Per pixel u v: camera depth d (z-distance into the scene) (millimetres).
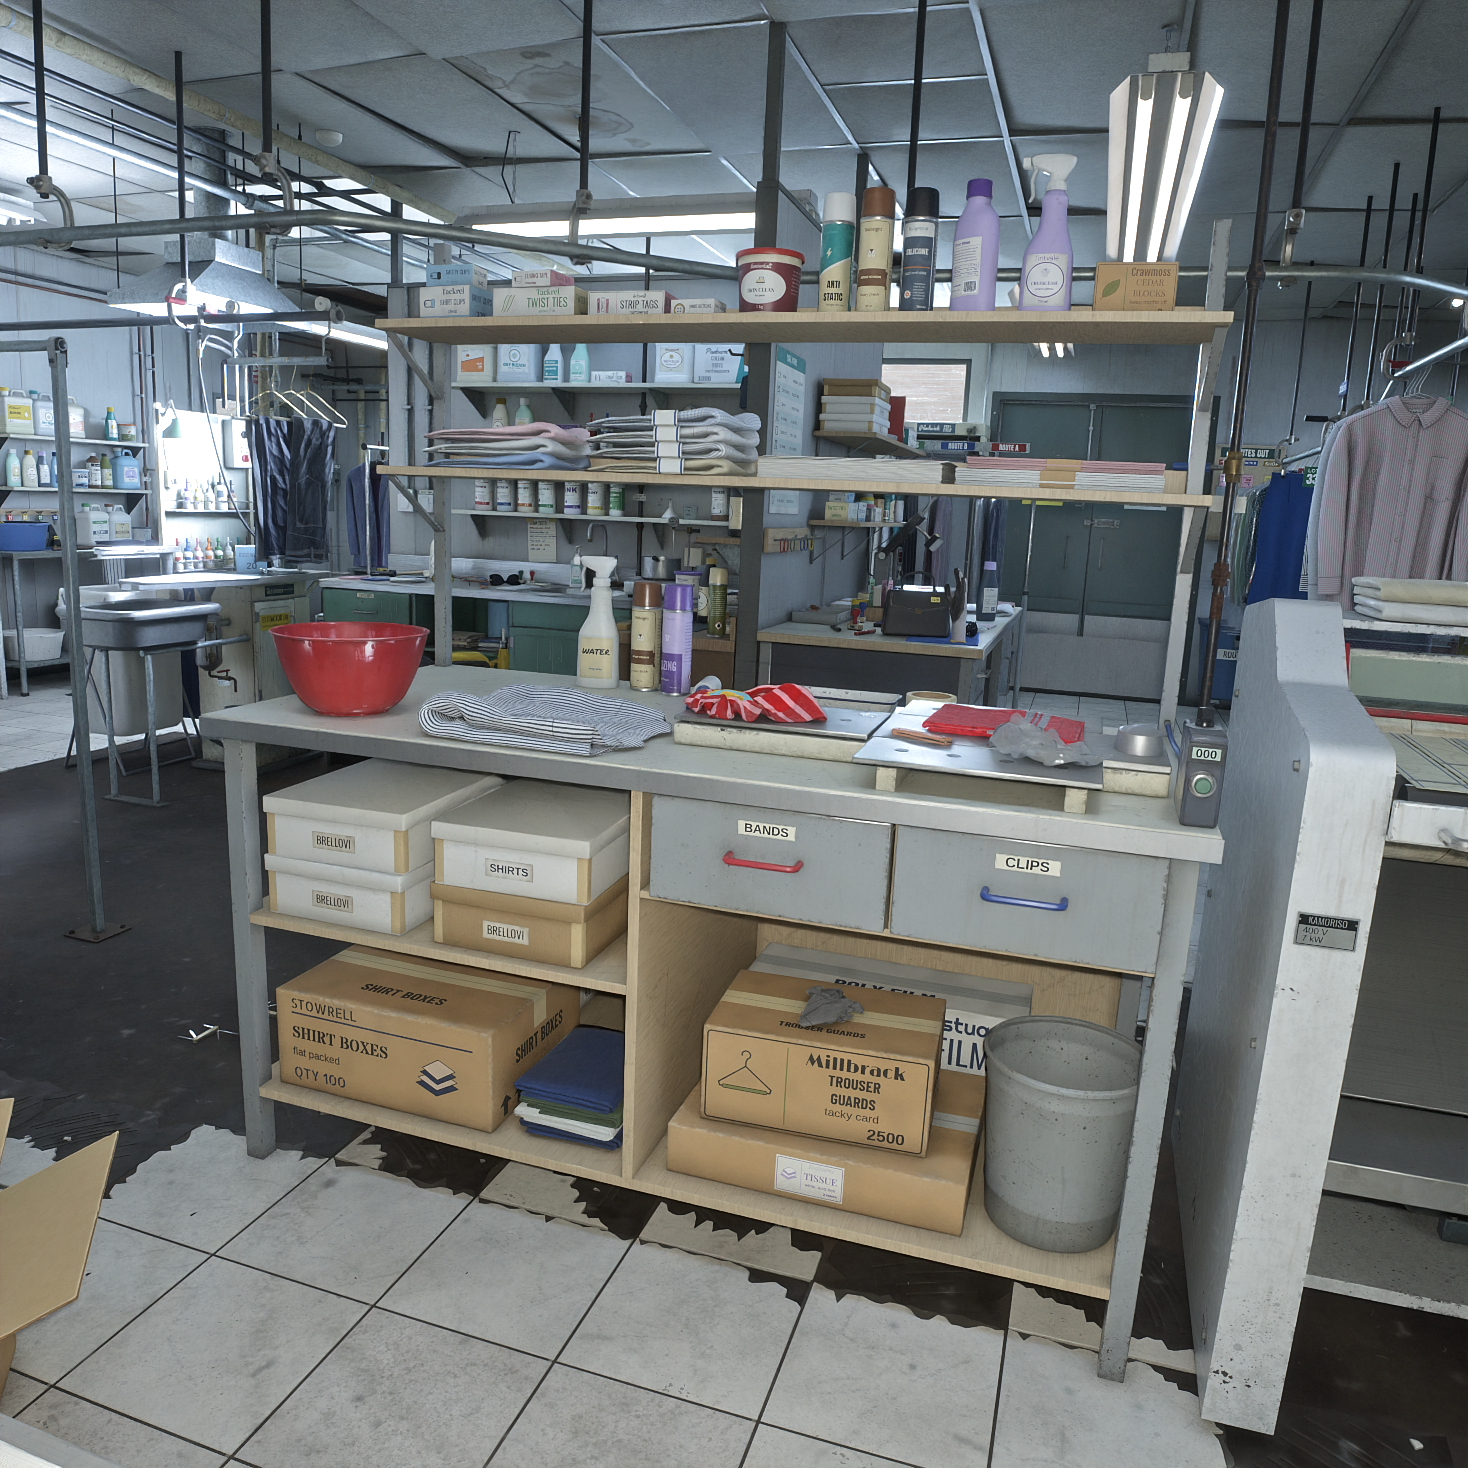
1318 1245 1842
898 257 6809
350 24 3462
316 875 2028
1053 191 1939
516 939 1920
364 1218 2011
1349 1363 1741
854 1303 1850
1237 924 1811
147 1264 1853
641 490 5114
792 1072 1870
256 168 5148
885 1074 1827
